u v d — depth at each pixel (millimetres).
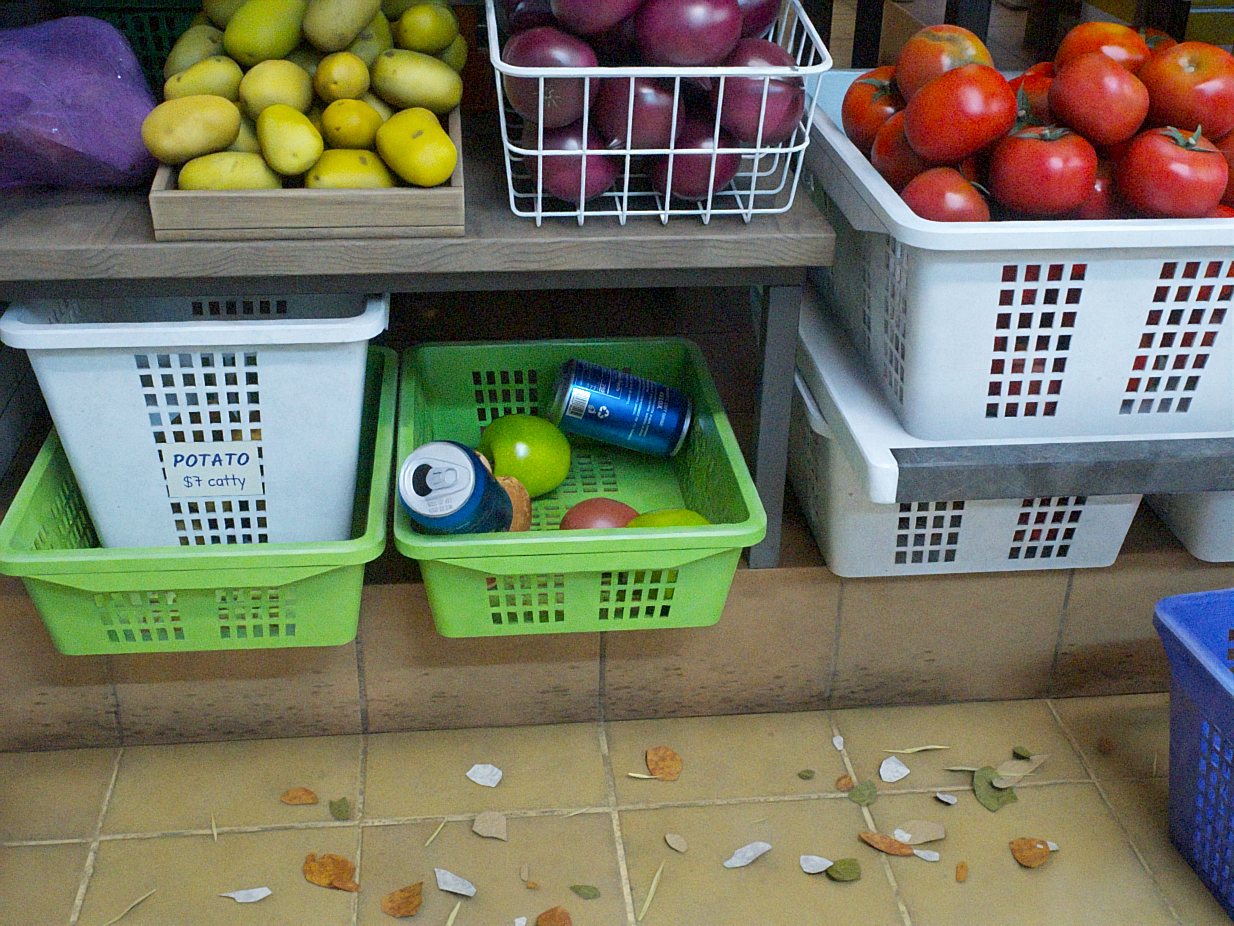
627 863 1126
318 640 1107
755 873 1119
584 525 1170
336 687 1228
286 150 988
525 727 1267
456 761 1226
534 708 1261
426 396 1362
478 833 1151
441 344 1361
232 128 1010
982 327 977
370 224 1017
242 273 1020
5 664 1182
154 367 1068
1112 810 1191
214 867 1112
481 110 1312
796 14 1081
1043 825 1174
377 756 1229
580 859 1128
